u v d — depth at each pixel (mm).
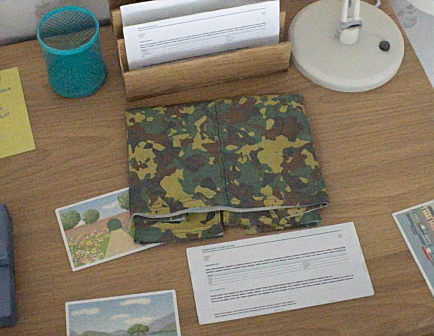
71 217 949
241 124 1018
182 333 869
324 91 1061
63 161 995
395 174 988
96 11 1126
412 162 998
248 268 913
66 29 1141
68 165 992
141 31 991
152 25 989
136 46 1005
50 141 1012
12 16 1091
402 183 980
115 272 910
